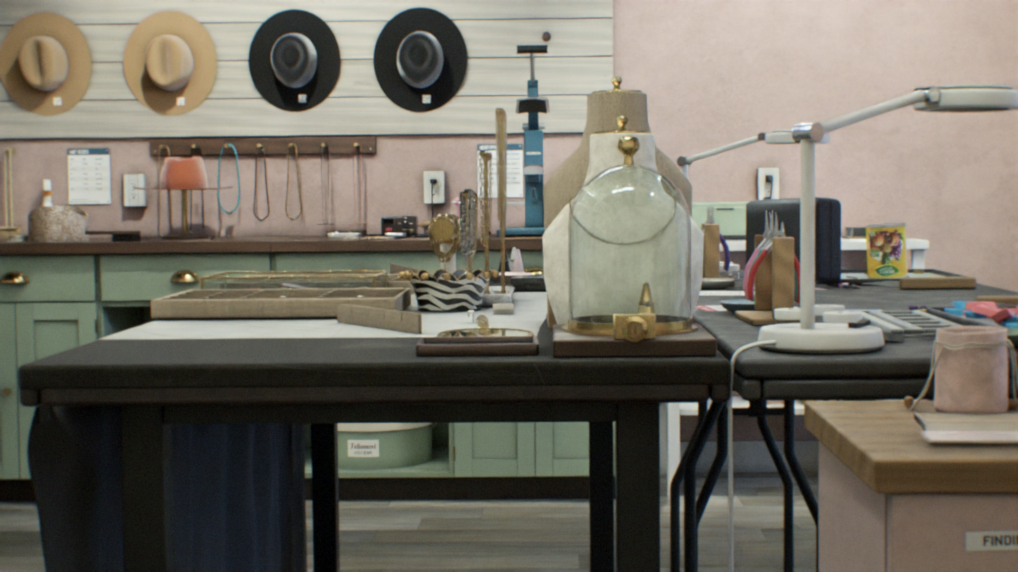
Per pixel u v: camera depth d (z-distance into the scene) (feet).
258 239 18.625
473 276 7.826
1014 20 19.723
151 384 5.608
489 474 18.252
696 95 19.875
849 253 19.940
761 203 9.552
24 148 20.126
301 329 6.943
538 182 19.382
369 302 7.469
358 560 15.503
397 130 19.924
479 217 20.031
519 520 17.319
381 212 20.058
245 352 5.985
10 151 20.032
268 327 7.078
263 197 20.085
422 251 18.165
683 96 19.879
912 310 7.263
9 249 18.155
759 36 19.813
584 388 5.573
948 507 4.281
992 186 19.847
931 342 6.085
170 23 19.892
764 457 20.094
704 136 19.901
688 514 11.005
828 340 5.648
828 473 5.236
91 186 20.108
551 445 18.214
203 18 19.905
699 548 15.880
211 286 18.207
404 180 20.028
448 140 19.985
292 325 7.162
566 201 6.952
